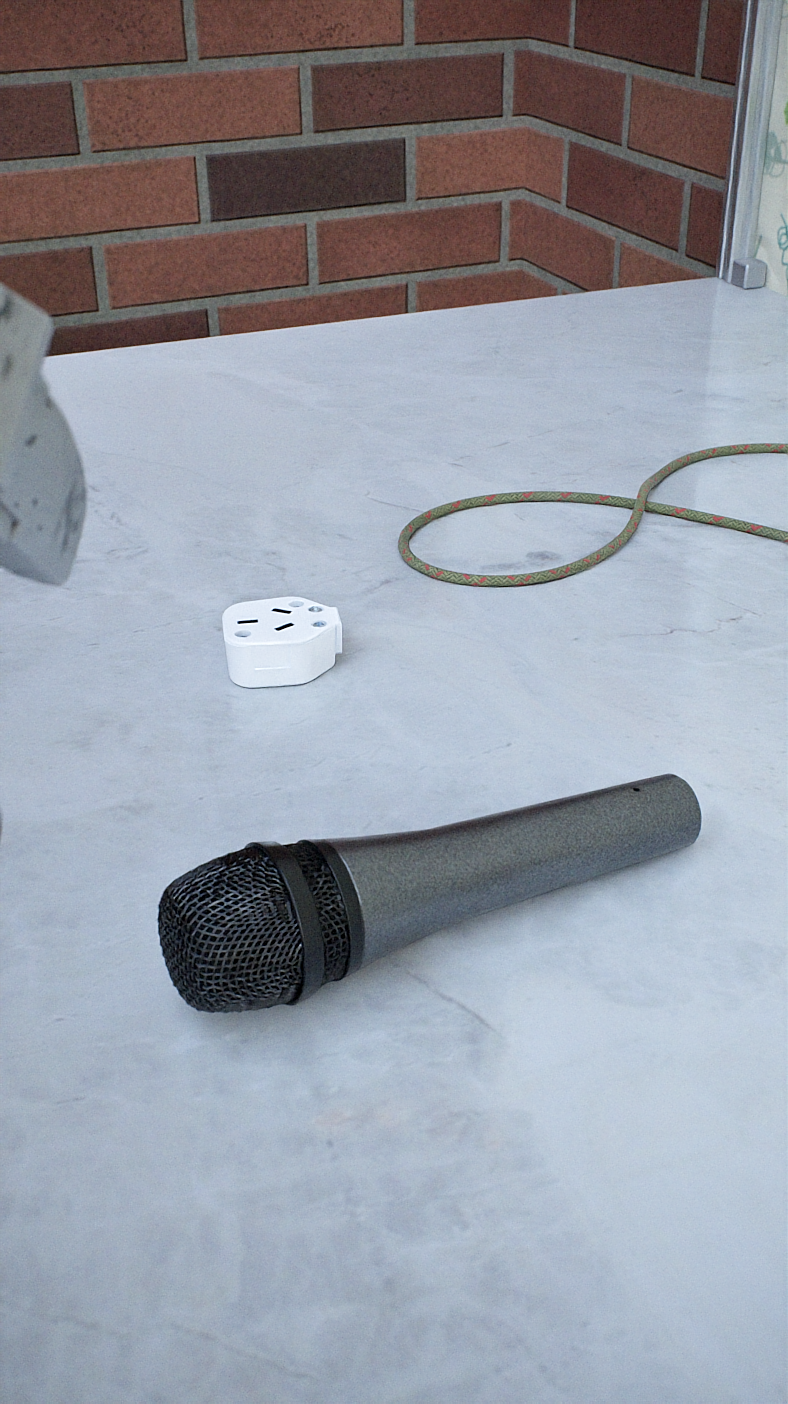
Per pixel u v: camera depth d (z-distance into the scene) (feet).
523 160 5.025
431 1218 1.145
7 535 0.689
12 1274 1.105
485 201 5.043
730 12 3.816
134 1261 1.114
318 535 2.267
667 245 4.326
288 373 2.954
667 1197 1.160
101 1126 1.231
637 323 3.225
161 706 1.826
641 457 2.533
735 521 2.255
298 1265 1.109
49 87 4.313
